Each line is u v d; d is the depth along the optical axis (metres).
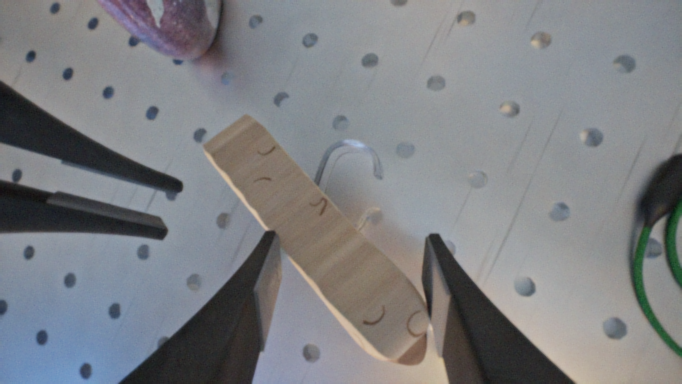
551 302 0.237
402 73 0.281
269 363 0.273
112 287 0.312
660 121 0.238
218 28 0.325
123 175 0.117
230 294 0.101
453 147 0.265
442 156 0.266
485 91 0.265
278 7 0.314
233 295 0.101
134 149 0.327
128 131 0.331
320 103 0.293
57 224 0.110
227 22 0.324
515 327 0.089
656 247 0.233
